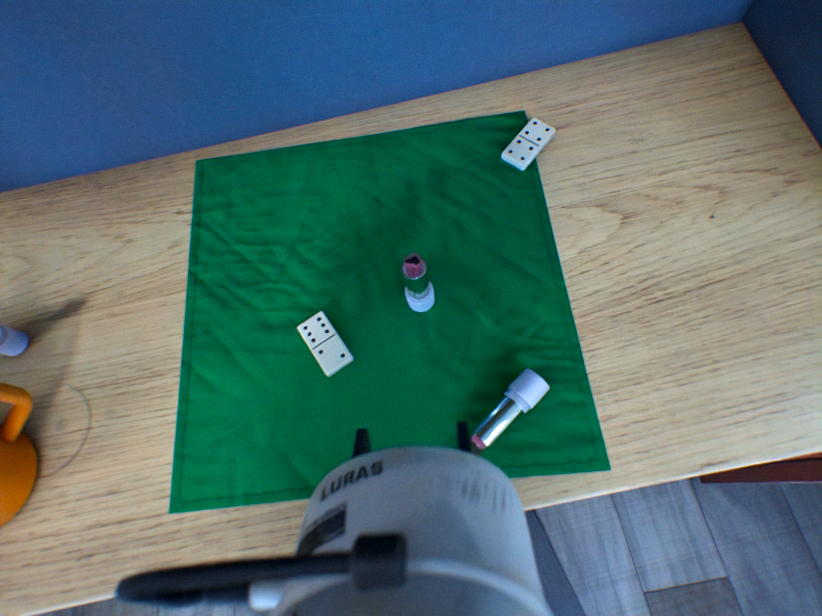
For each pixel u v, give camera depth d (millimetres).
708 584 1015
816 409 320
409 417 344
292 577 101
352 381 358
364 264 391
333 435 345
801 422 318
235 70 384
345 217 409
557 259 375
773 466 824
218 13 340
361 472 151
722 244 367
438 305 372
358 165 426
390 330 369
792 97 401
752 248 363
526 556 134
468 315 367
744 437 319
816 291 347
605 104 423
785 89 406
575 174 401
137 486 348
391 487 142
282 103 422
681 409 328
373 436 342
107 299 405
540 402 339
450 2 366
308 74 400
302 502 332
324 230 406
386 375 357
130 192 443
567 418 333
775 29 404
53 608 326
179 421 361
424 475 145
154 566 328
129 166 454
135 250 420
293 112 433
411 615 97
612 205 388
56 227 437
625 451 323
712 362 337
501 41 407
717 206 378
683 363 339
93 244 427
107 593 325
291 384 362
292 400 358
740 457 315
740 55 426
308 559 103
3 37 329
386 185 416
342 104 436
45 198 450
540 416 335
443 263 384
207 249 412
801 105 394
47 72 357
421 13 369
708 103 412
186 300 396
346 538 131
